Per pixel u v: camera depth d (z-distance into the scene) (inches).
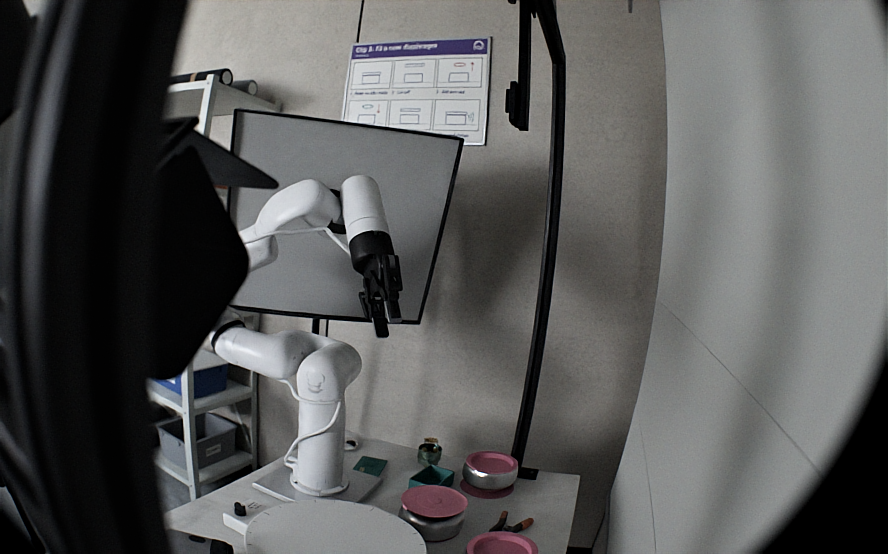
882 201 5.56
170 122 11.74
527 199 65.64
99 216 3.44
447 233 69.55
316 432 32.37
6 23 7.41
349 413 72.06
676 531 14.07
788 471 6.92
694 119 28.74
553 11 30.77
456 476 38.17
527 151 66.39
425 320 69.22
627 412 55.81
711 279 21.21
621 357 57.56
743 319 14.83
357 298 51.80
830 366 6.80
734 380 14.07
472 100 69.91
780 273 11.67
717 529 9.81
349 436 45.70
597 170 62.21
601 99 62.93
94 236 3.41
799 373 8.53
